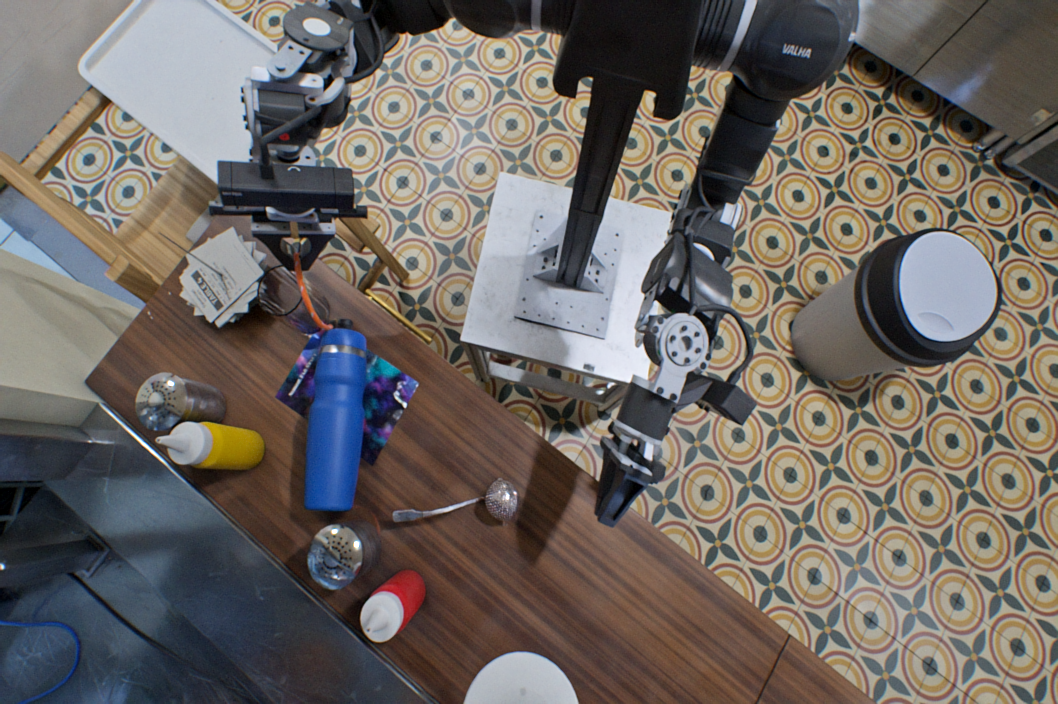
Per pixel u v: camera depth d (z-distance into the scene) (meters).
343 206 0.506
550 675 0.445
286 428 0.710
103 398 0.718
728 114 0.523
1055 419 1.574
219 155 0.884
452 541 0.681
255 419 0.712
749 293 1.653
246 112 0.465
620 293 1.156
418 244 1.685
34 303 0.857
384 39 0.615
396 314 0.872
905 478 1.539
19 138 1.690
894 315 1.169
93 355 0.840
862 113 1.784
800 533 1.508
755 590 1.477
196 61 0.921
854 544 1.501
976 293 1.157
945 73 1.592
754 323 1.634
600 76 0.515
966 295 1.156
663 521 1.515
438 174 1.734
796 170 1.740
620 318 1.144
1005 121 1.590
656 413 0.512
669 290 0.546
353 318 0.741
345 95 0.587
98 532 0.671
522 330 1.139
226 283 0.711
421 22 0.545
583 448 1.557
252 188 0.456
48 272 1.062
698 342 0.501
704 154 0.576
